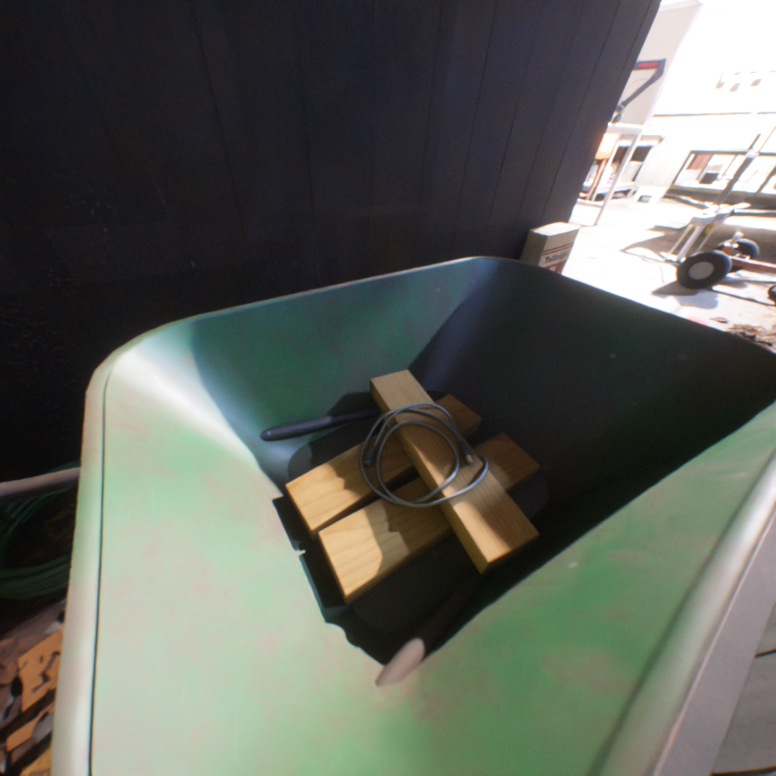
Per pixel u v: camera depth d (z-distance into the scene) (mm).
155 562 250
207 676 223
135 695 186
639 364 569
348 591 382
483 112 1043
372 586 414
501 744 202
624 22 1184
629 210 4699
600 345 613
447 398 665
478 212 1278
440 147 1022
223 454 459
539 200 1459
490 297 767
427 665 325
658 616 221
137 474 300
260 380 546
